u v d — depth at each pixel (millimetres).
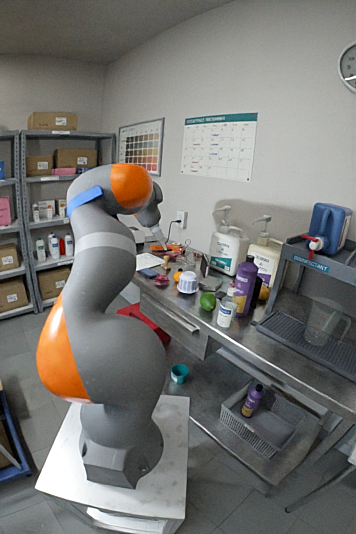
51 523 644
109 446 424
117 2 966
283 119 1022
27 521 612
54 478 424
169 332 1106
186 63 1344
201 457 1122
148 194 590
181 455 545
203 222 1608
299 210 1102
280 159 1104
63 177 1980
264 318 908
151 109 1725
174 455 543
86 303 398
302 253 805
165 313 1034
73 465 473
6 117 1694
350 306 990
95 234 459
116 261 450
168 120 1619
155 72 1582
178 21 1229
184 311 978
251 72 1049
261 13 844
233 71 1124
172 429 624
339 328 886
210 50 1176
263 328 847
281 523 711
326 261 741
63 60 1773
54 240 2195
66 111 2067
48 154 2142
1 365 1540
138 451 460
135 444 448
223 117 1276
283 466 891
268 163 1160
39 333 1982
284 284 1256
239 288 905
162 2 989
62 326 366
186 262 1373
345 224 781
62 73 1840
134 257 496
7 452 698
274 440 1039
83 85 2046
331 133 871
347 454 1021
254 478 984
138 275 1239
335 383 608
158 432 565
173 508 399
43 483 403
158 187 914
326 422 1148
